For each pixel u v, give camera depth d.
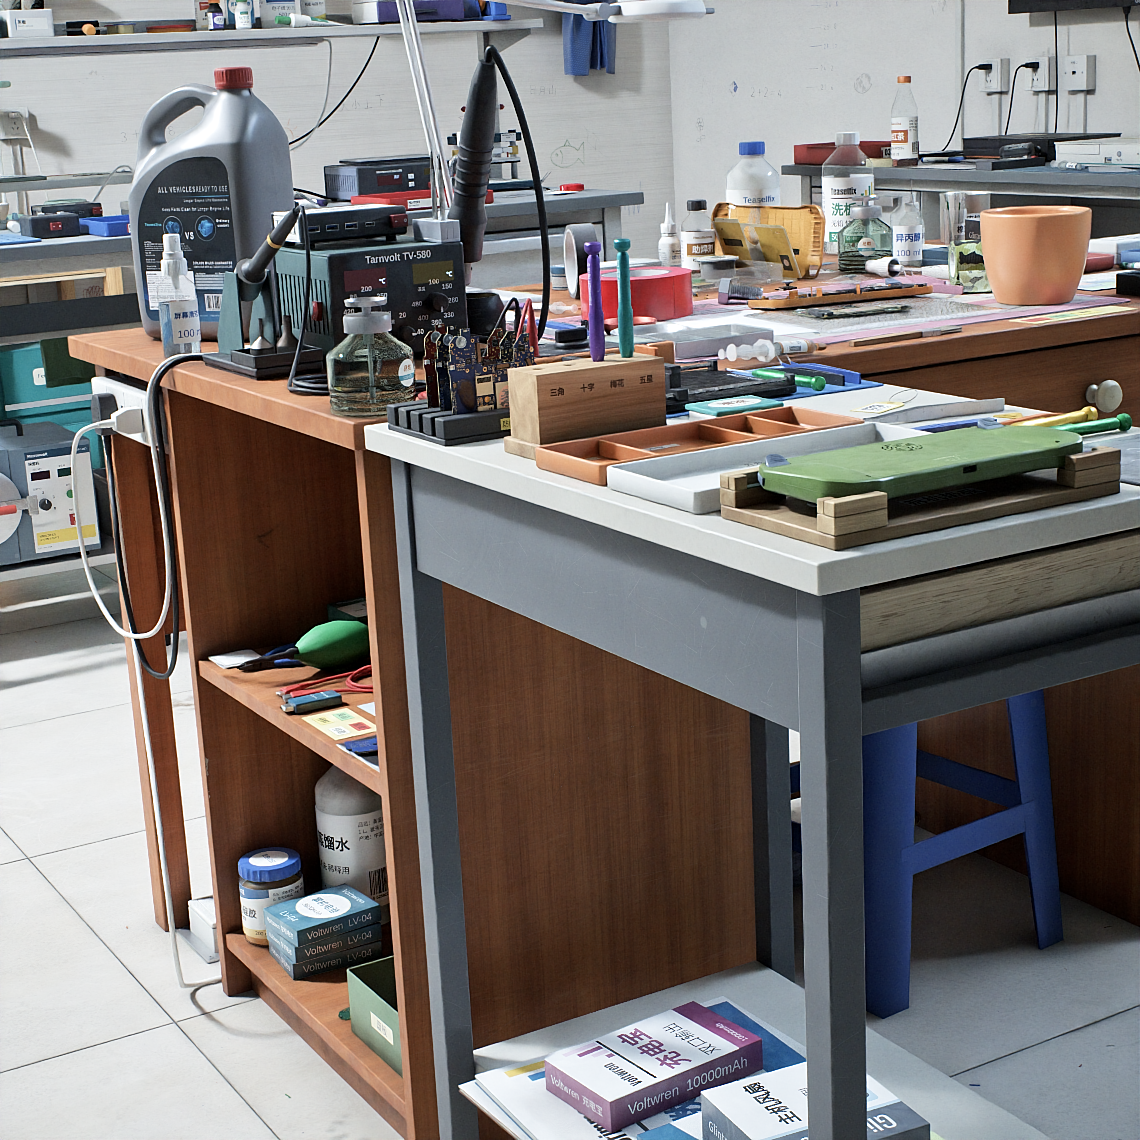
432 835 1.716
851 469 1.215
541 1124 1.653
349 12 6.117
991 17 5.376
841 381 1.717
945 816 2.661
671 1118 1.652
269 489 2.220
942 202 2.937
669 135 6.785
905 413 1.548
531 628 1.837
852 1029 1.239
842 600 1.169
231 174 2.166
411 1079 1.864
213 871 2.282
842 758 1.192
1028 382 2.069
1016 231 2.148
